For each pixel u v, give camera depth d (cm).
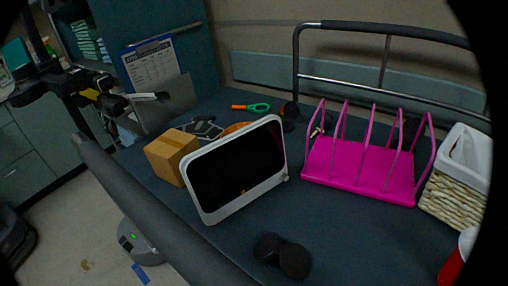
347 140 60.9
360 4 66.7
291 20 85.3
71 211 158.0
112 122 54.5
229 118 83.2
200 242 15.8
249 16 97.2
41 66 71.9
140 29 85.8
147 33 88.5
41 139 157.2
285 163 53.1
